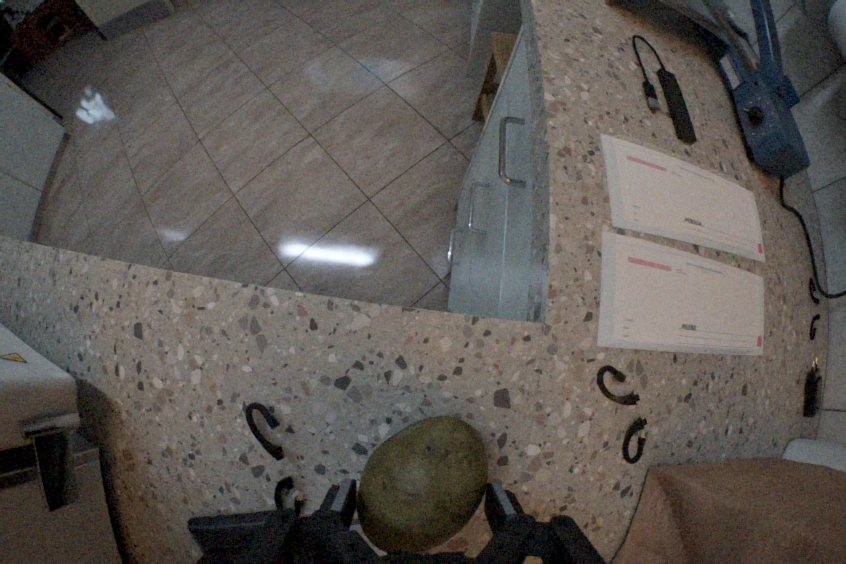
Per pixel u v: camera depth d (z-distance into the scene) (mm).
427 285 1130
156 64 1313
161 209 1154
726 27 247
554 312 220
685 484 149
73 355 199
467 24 1365
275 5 1385
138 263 1110
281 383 207
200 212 1155
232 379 206
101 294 211
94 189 1166
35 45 1163
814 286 230
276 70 1284
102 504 150
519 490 198
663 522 160
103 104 1269
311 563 164
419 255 1149
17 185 850
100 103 1271
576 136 247
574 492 197
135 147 1208
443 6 1389
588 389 211
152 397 199
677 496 154
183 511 182
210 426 199
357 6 1377
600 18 284
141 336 207
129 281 214
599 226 233
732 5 334
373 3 1383
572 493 197
